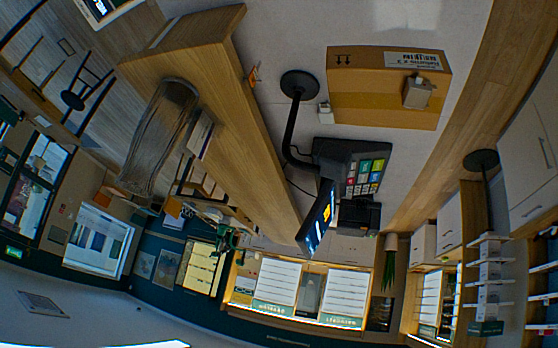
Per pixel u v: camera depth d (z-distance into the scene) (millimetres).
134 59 372
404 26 370
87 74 1995
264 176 702
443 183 2494
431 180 2506
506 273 1576
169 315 4836
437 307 2891
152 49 370
